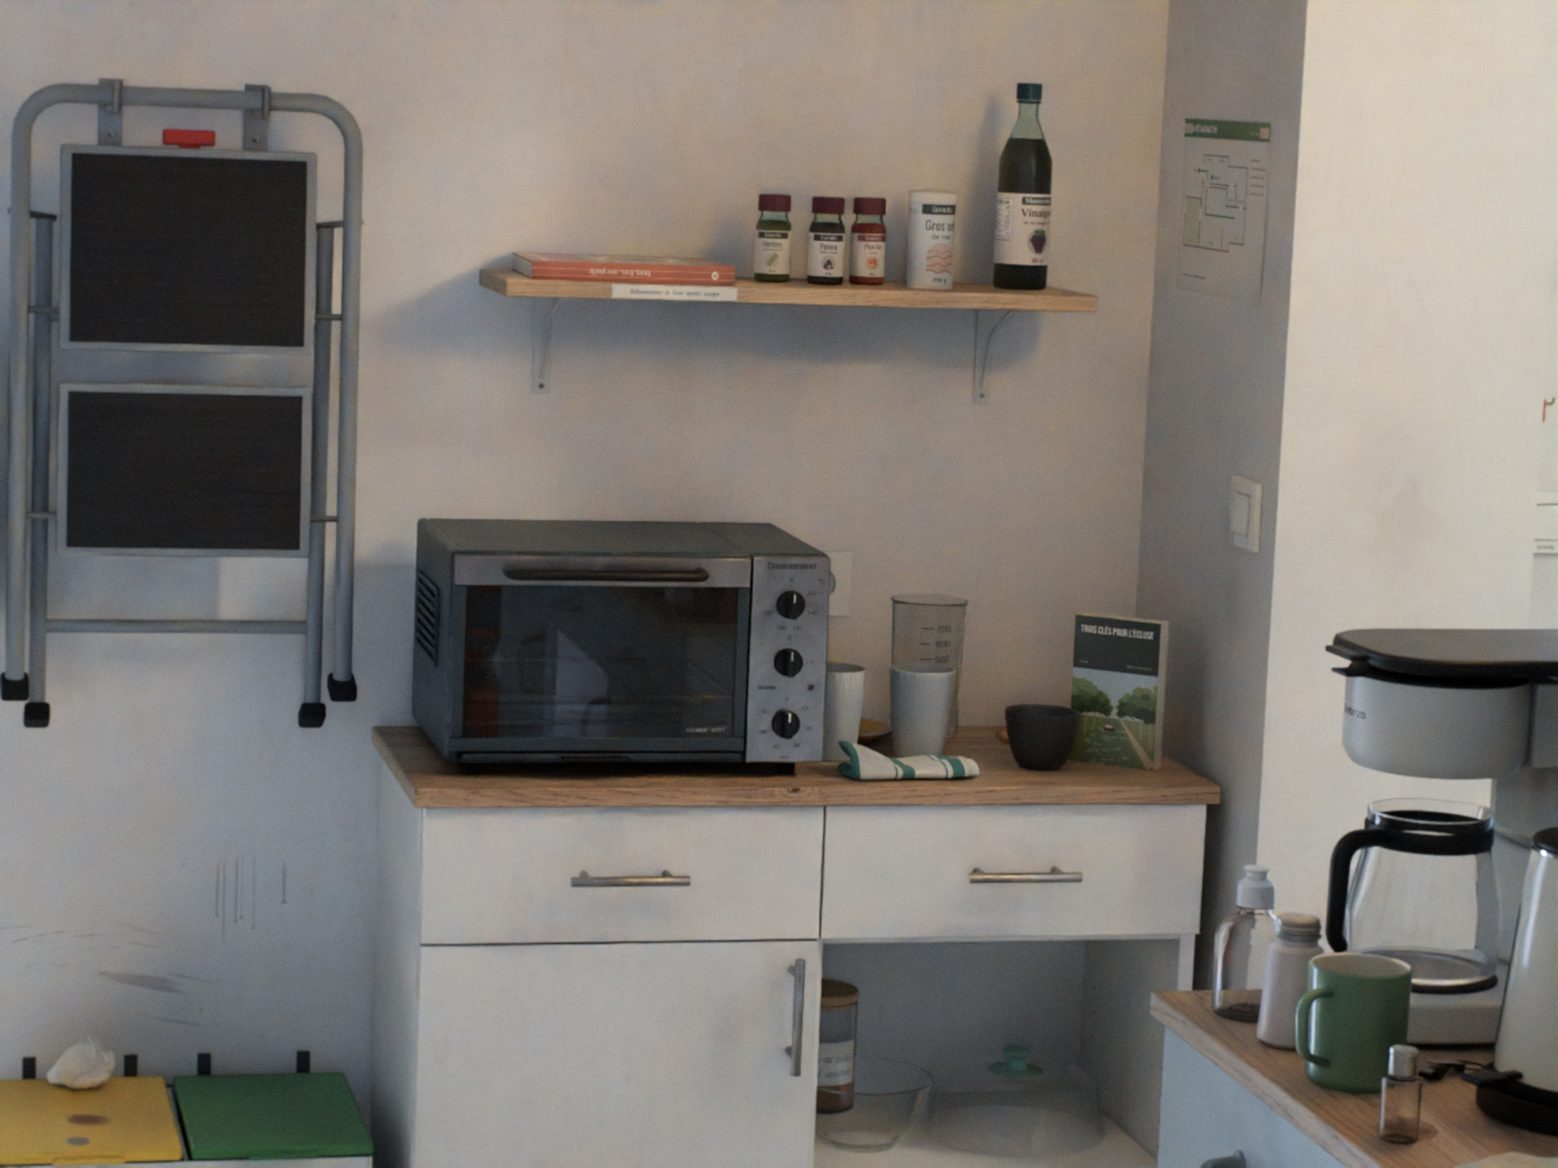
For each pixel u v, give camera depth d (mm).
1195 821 4370
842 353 4608
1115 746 4458
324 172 4430
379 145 4441
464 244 4481
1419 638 3168
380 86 4431
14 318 4254
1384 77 4212
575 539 4312
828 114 4561
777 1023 4287
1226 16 4437
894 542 4657
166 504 4301
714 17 4512
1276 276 4266
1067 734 4395
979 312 4635
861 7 4552
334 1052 4584
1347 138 4212
